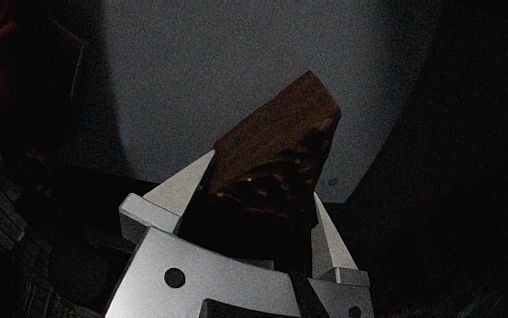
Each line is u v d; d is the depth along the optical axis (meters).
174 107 0.167
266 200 0.130
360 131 0.179
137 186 0.681
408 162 1.229
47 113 0.135
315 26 0.123
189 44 0.133
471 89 0.800
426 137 1.079
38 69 0.105
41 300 0.688
